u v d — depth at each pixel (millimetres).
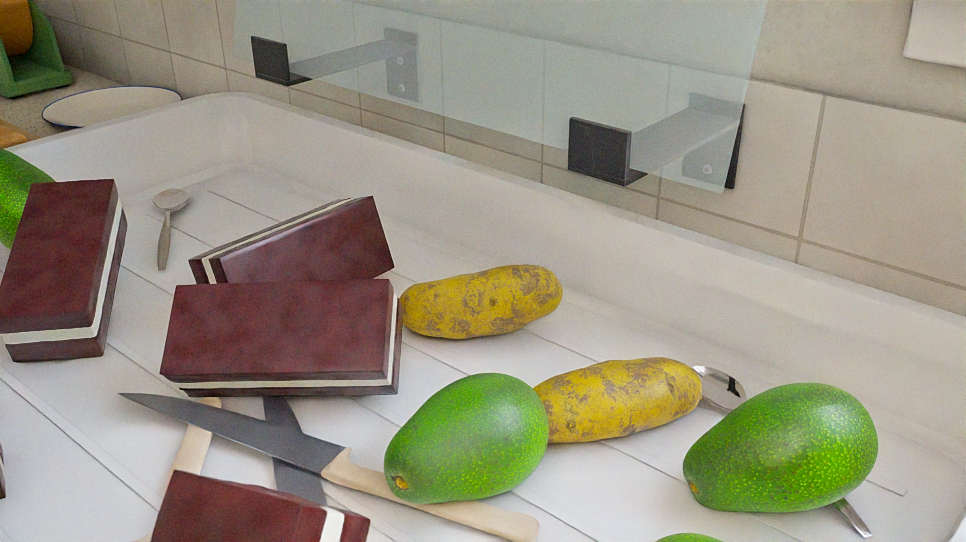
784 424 402
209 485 281
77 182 600
